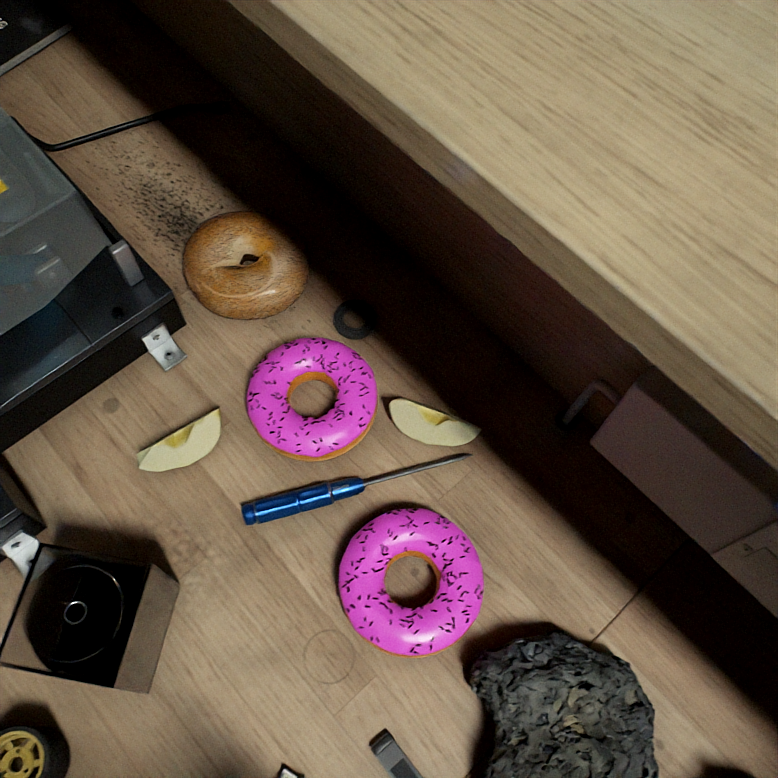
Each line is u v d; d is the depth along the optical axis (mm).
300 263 622
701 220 202
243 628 524
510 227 213
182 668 512
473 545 553
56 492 565
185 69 761
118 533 552
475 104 219
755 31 234
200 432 562
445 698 507
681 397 420
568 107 219
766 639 528
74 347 558
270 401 563
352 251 666
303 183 699
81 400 598
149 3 763
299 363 579
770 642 527
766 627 531
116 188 692
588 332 518
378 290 649
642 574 546
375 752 485
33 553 542
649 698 509
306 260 629
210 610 529
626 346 494
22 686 505
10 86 746
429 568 545
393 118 225
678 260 196
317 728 498
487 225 533
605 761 450
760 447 188
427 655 499
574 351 548
